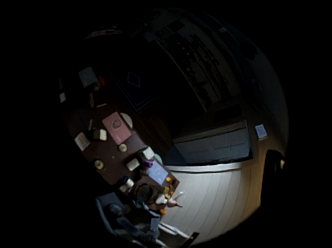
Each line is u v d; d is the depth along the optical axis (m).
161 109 2.796
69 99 0.508
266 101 0.974
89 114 0.692
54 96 0.616
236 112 1.846
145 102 2.428
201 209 0.713
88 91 0.696
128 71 2.215
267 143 0.720
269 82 0.556
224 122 1.907
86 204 0.681
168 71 2.697
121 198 1.257
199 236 0.329
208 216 0.568
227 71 2.258
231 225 0.260
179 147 2.766
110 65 1.804
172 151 2.694
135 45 2.427
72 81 0.516
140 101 2.320
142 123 2.224
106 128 0.808
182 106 3.264
